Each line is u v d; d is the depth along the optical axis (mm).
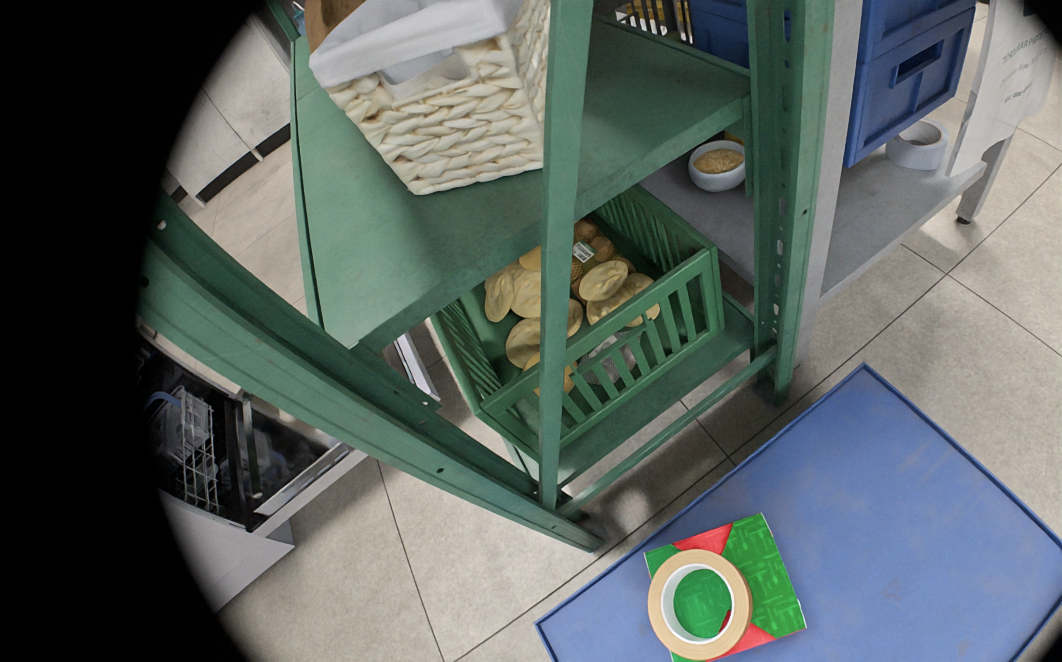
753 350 729
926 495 554
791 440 634
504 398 509
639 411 676
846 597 514
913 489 562
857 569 528
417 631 716
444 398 975
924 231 939
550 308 334
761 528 534
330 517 872
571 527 610
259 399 926
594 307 744
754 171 438
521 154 365
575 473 651
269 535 797
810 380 816
